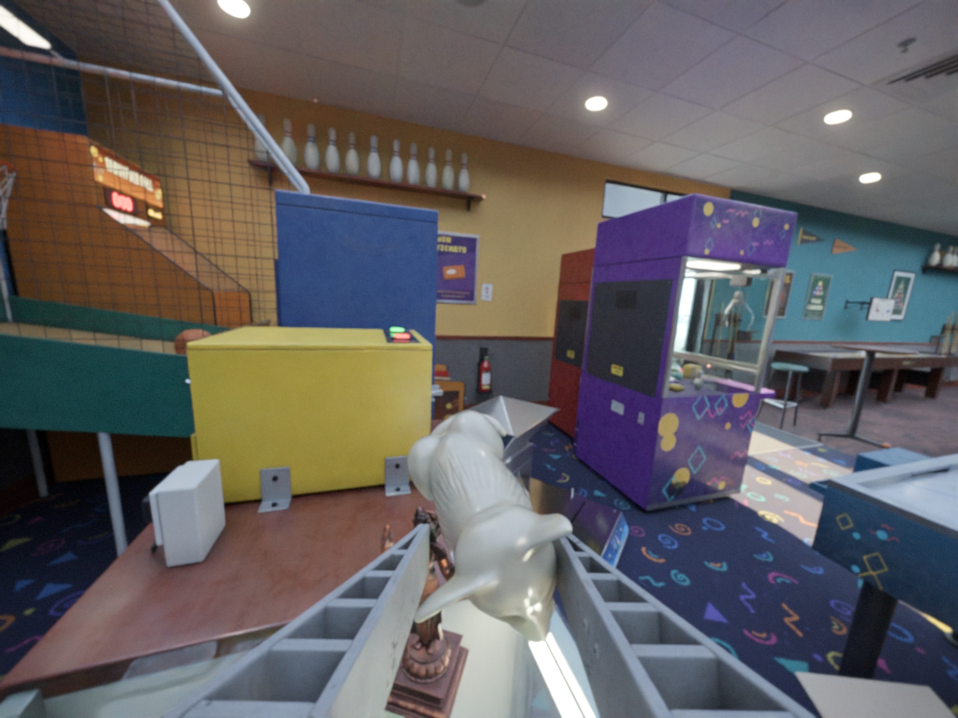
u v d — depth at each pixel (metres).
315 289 1.028
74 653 0.383
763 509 2.372
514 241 3.706
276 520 0.619
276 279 1.016
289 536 0.581
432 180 3.213
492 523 0.118
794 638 1.439
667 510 2.302
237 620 0.431
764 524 2.205
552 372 3.706
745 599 1.622
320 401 0.667
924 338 6.606
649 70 2.319
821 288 5.392
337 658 0.066
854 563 1.079
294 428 0.662
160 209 2.639
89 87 2.494
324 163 3.032
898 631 1.496
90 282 2.068
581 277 3.185
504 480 0.160
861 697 0.913
